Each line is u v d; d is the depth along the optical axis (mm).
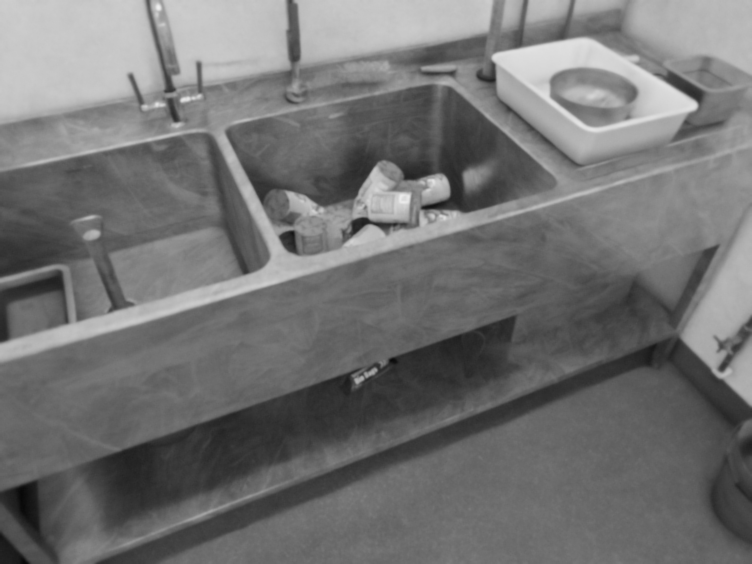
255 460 1576
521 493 1727
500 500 1712
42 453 1091
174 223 1541
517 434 1866
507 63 1514
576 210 1265
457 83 1592
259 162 1534
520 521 1668
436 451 1822
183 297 1021
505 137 1421
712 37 1602
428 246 1149
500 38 1701
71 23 1262
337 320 1188
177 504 1489
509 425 1889
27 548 1275
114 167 1390
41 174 1332
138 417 1134
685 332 1977
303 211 1534
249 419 1666
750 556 1601
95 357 999
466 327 1387
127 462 1570
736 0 1513
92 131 1405
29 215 1377
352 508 1693
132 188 1438
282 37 1464
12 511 1200
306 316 1145
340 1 1465
